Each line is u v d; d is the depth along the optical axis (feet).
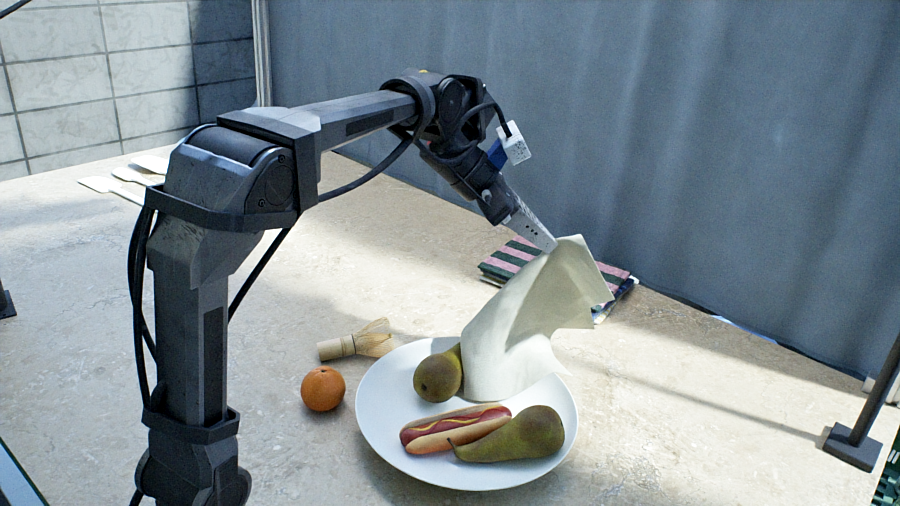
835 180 3.125
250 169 1.576
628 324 3.588
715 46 3.287
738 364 3.345
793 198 3.265
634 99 3.640
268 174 1.614
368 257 4.008
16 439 2.539
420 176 4.970
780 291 3.454
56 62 9.002
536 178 4.287
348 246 4.110
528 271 2.820
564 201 4.183
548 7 3.831
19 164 9.129
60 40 8.938
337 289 3.665
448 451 2.632
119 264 3.713
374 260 3.982
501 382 2.936
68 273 3.590
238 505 1.932
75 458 2.482
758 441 2.860
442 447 2.579
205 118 10.979
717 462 2.731
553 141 4.121
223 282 1.673
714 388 3.159
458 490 2.497
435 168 2.574
